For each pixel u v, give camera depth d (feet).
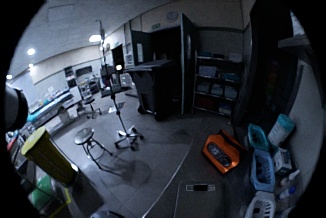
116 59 17.283
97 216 1.317
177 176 0.874
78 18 3.017
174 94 10.390
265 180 0.487
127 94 11.460
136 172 3.314
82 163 3.290
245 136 1.193
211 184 0.693
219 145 0.887
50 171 1.171
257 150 0.780
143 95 6.112
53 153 1.549
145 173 3.288
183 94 6.019
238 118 4.766
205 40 5.216
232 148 0.776
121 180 2.934
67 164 2.078
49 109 4.154
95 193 2.187
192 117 6.465
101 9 3.463
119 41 9.579
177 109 7.538
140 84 5.527
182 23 3.679
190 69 6.071
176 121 6.209
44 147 1.213
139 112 6.937
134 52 6.649
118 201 2.142
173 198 0.661
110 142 4.766
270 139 0.839
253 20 1.719
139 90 5.889
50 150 1.450
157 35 13.570
